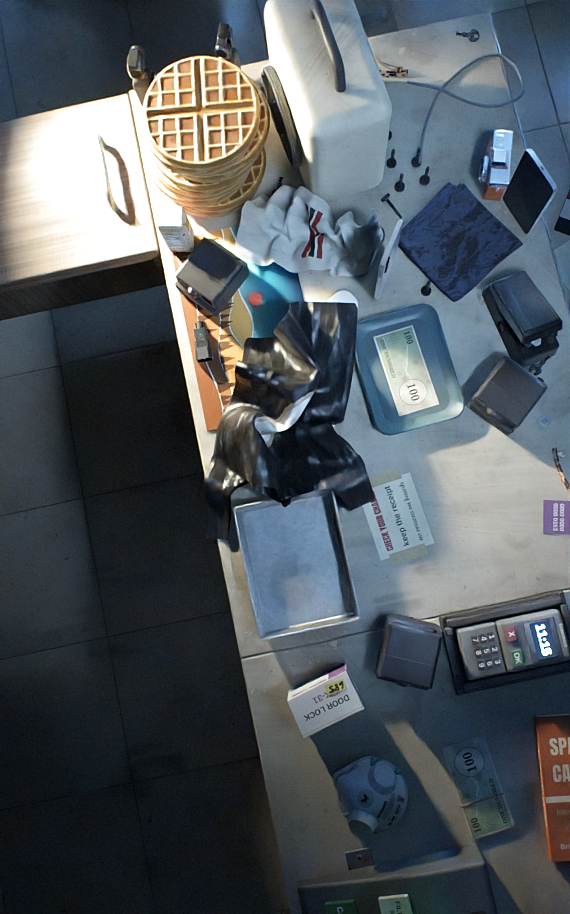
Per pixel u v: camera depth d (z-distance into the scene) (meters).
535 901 1.159
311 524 1.243
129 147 1.348
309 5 1.064
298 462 1.246
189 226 1.253
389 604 1.225
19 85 2.407
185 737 2.131
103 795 2.120
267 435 1.264
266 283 1.299
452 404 1.256
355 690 1.128
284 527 1.244
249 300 1.296
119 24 2.420
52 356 2.289
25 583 2.205
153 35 2.410
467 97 1.330
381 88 1.075
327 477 1.218
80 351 2.287
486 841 1.173
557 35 2.355
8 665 2.177
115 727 2.143
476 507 1.239
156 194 1.331
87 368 2.280
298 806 1.191
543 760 1.172
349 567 1.191
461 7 2.380
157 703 2.146
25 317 2.308
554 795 1.165
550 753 1.173
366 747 1.198
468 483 1.244
